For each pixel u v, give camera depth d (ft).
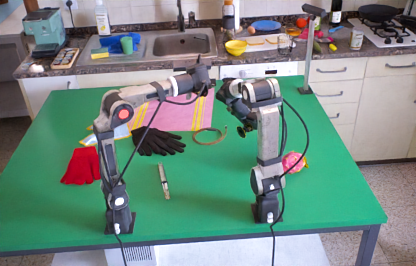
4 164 9.714
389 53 7.233
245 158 4.982
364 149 8.584
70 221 4.186
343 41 7.657
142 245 4.108
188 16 8.248
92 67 7.072
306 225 4.049
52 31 7.352
